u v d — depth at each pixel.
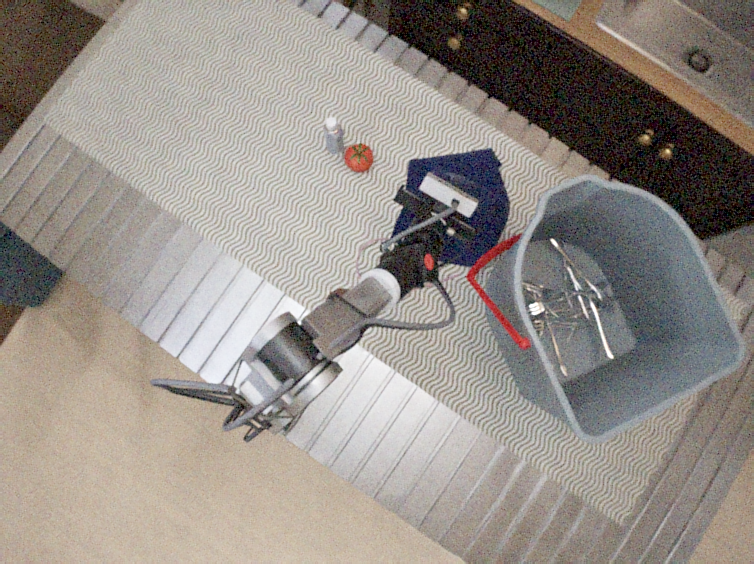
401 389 0.890
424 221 0.688
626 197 0.684
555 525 0.861
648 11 1.063
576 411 0.738
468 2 1.005
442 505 0.865
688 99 0.854
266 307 0.907
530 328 0.641
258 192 0.933
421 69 0.981
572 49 0.885
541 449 0.877
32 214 0.927
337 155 0.943
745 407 0.888
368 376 0.893
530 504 0.866
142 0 0.985
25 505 1.574
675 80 0.858
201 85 0.960
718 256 0.925
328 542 1.570
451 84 0.964
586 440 0.624
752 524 1.578
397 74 0.965
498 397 0.889
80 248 0.925
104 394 1.623
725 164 0.961
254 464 1.599
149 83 0.961
